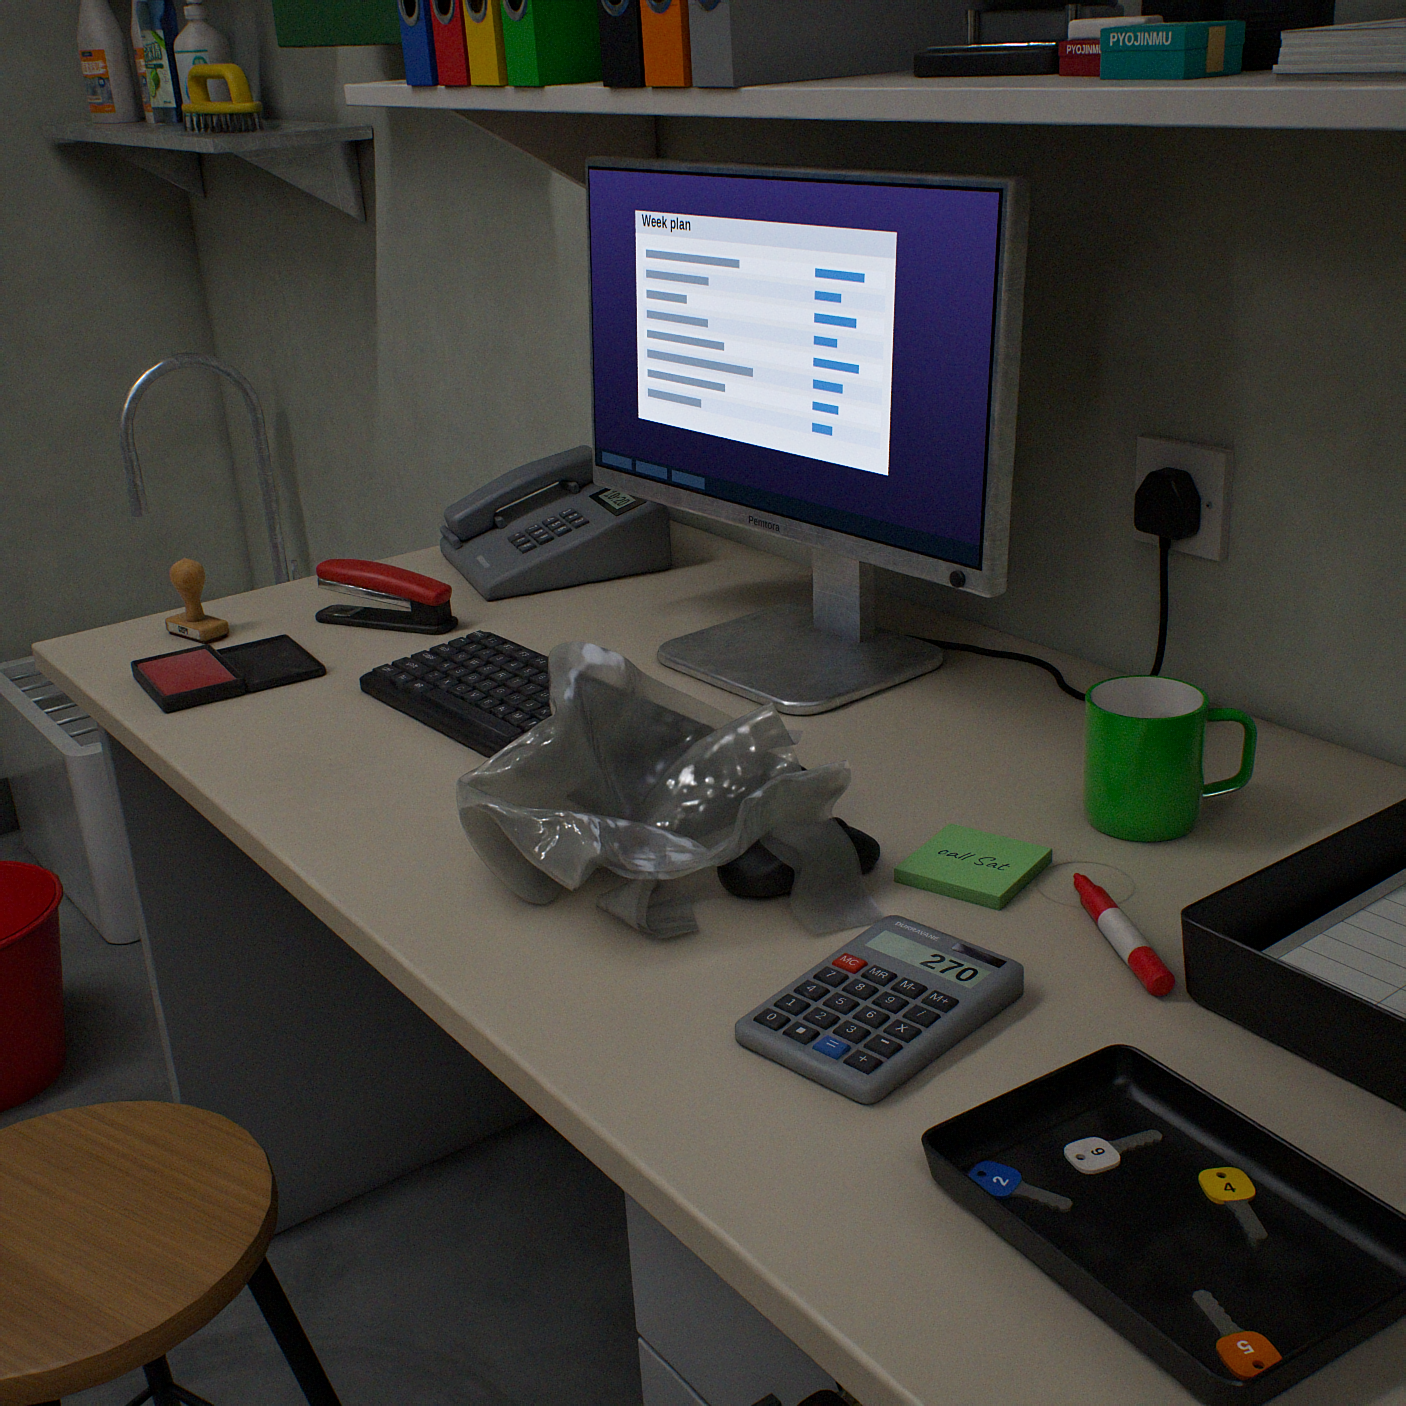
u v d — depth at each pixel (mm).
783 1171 847
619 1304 1825
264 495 2789
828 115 1132
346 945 1911
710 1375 924
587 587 1722
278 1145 1931
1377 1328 719
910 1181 835
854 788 1250
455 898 1129
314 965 1894
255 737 1405
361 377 2522
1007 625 1538
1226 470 1289
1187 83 930
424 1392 1726
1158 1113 867
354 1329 1815
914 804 1220
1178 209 1271
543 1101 935
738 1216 818
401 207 2276
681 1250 913
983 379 1207
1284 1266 762
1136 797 1134
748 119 1645
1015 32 1165
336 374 2592
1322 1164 792
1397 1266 757
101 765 2497
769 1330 855
